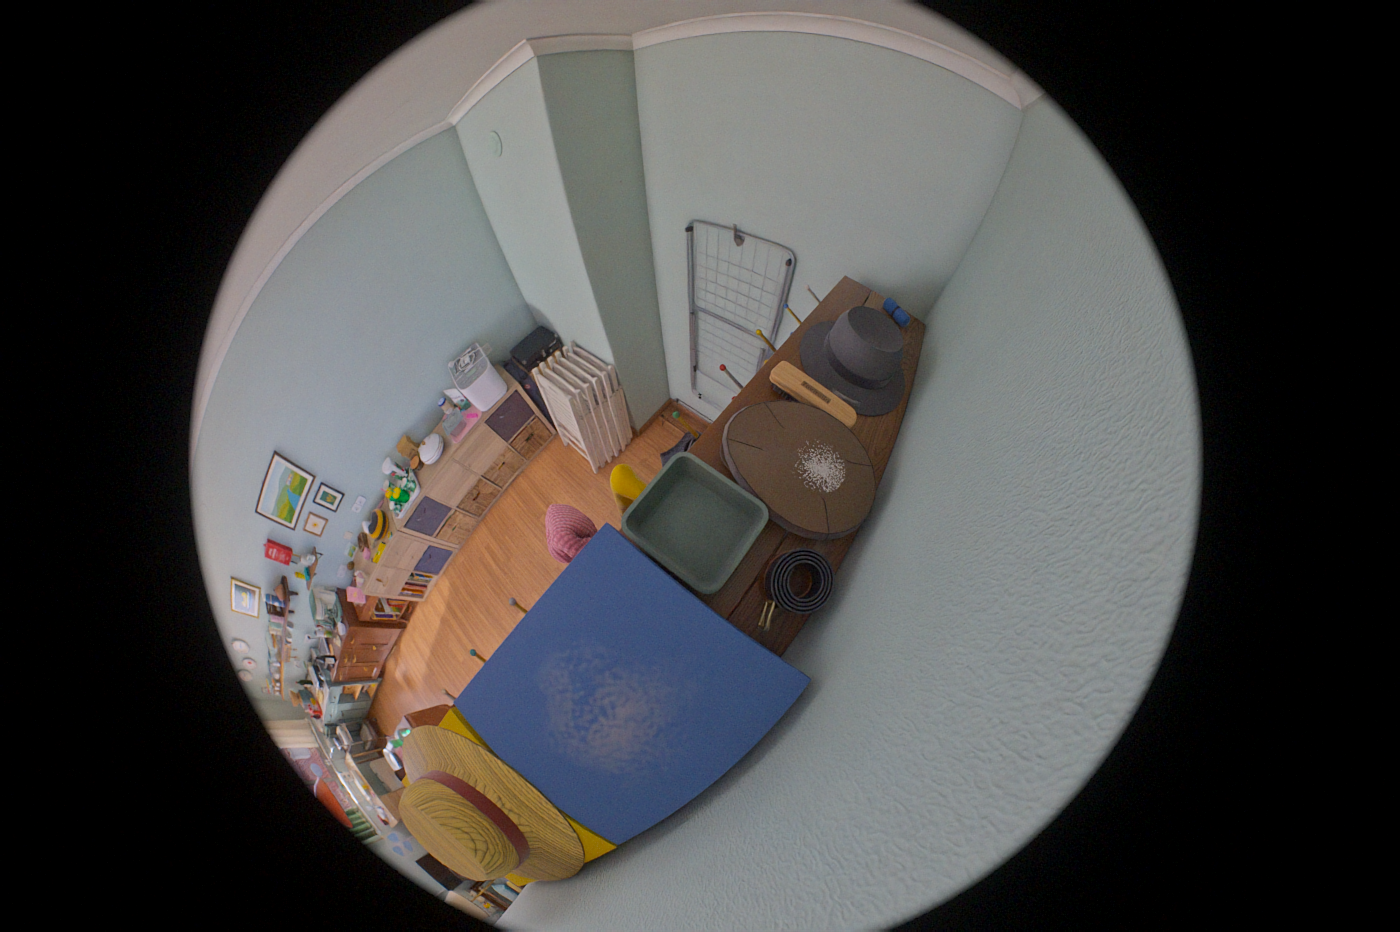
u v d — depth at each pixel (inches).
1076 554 1.97
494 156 23.90
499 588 74.34
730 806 5.22
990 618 3.70
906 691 4.64
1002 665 2.52
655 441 95.57
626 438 91.33
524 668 8.25
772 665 8.62
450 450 61.23
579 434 73.08
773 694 8.12
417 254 33.66
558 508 21.37
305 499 26.49
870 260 27.59
